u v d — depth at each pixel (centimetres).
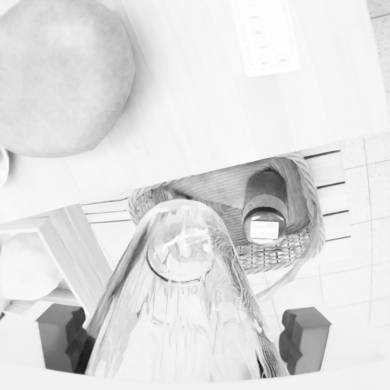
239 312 9.7
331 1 23.6
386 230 131.6
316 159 64.3
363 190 125.3
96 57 22.8
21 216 49.0
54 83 24.2
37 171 42.8
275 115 31.1
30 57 23.0
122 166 38.8
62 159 40.5
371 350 6.1
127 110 34.7
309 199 64.6
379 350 5.4
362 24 23.9
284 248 72.8
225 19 27.2
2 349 6.0
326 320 7.6
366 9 23.1
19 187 45.6
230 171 70.1
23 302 107.9
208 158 35.5
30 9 21.0
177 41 29.4
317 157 64.1
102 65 23.4
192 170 36.7
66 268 78.4
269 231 55.9
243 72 29.6
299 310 8.5
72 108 25.5
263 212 54.3
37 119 27.1
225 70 29.9
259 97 30.5
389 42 92.0
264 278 164.2
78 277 82.5
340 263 147.7
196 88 31.6
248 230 57.1
